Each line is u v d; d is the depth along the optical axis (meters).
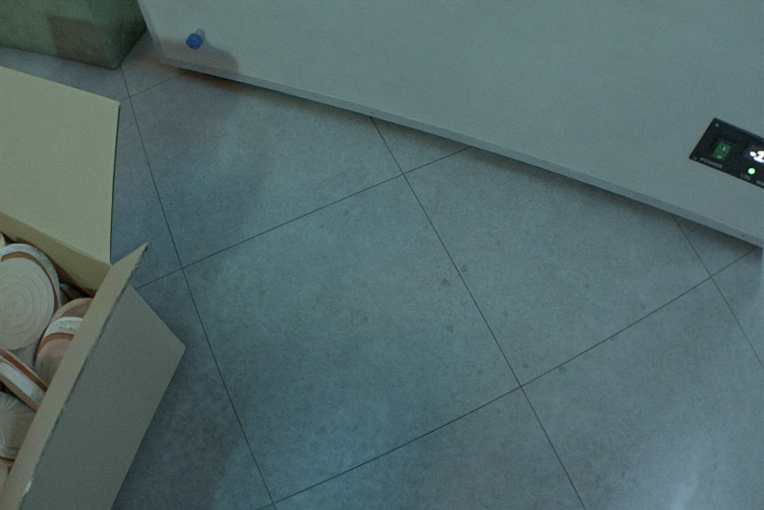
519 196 1.068
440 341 0.965
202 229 1.051
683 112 0.794
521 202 1.063
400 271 1.014
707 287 0.992
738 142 0.787
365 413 0.920
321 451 0.897
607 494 0.858
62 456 0.688
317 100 1.091
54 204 0.682
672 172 0.909
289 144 1.118
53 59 1.236
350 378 0.943
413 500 0.866
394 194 1.072
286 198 1.072
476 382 0.937
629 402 0.916
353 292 1.000
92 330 0.538
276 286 1.006
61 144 0.646
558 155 0.987
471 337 0.966
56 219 0.690
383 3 0.835
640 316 0.974
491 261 1.019
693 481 0.857
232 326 0.979
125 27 1.183
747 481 0.850
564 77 0.834
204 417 0.919
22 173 0.683
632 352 0.949
